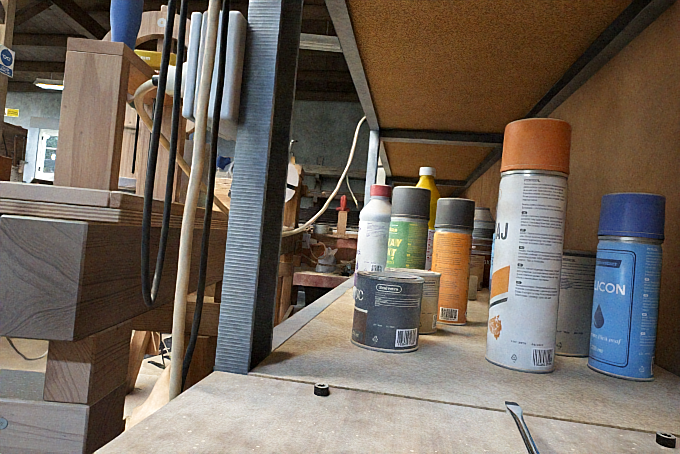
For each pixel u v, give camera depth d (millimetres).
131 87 483
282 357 382
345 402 293
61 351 366
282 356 385
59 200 338
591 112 714
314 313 598
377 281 433
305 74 5911
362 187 6814
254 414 261
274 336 451
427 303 528
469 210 609
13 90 6661
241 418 254
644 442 271
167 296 523
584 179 719
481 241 1196
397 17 646
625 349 409
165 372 1954
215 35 304
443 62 792
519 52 725
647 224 409
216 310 889
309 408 277
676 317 447
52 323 336
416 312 442
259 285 398
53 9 3825
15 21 3327
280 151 399
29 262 337
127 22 425
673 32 496
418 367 389
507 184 426
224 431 237
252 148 341
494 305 428
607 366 417
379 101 1052
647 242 410
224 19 316
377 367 378
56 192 338
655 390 383
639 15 533
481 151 1504
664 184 488
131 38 432
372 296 435
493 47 715
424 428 263
